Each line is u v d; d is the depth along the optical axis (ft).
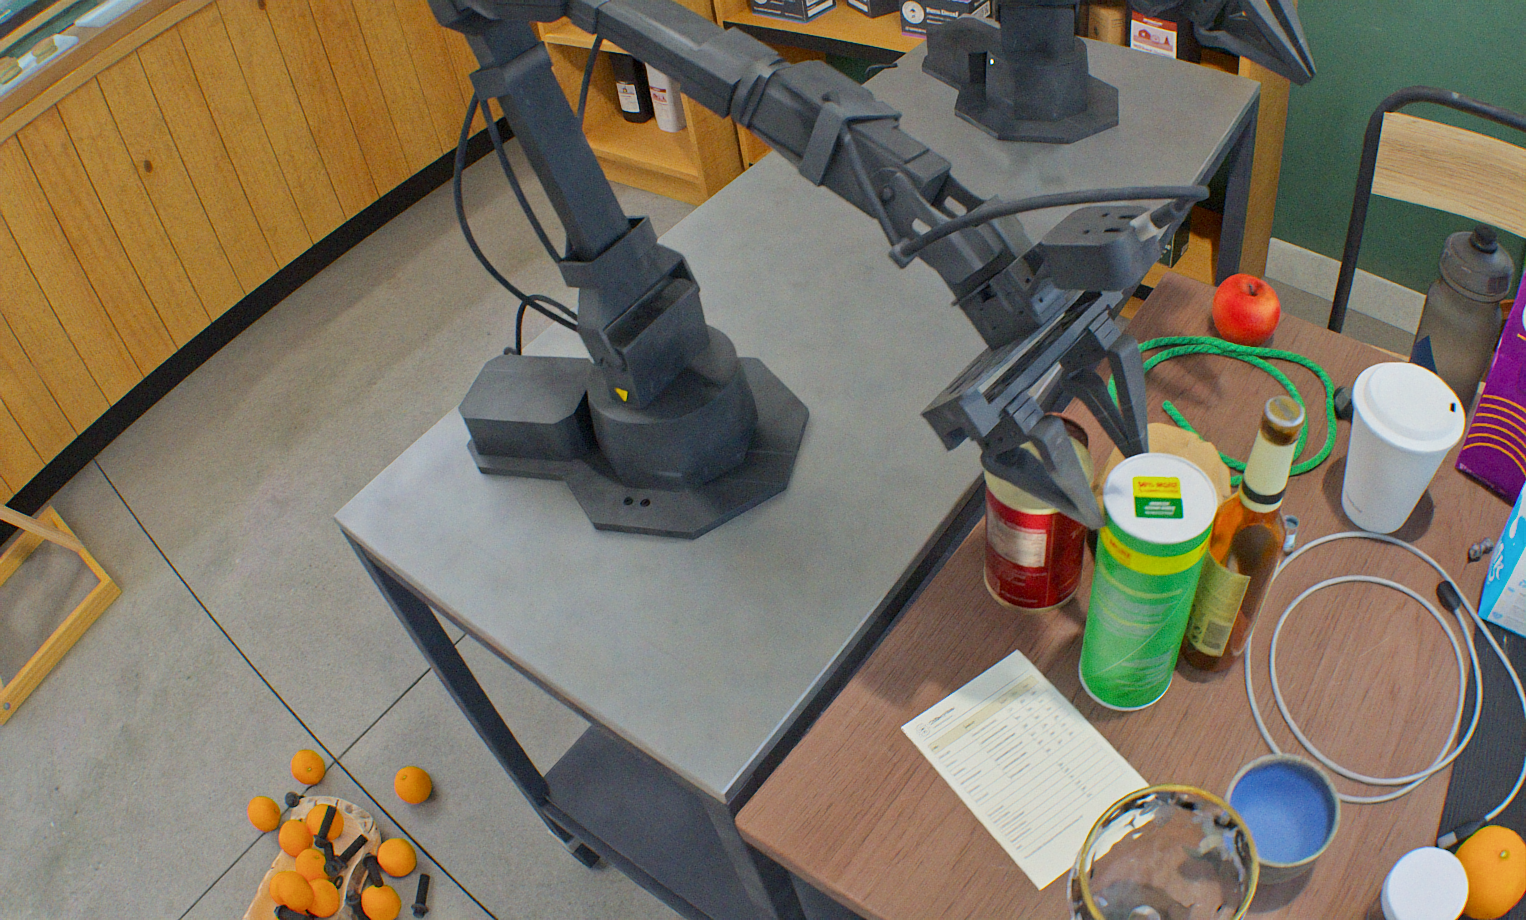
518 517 2.801
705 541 2.654
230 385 7.783
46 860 4.735
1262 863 1.697
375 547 2.794
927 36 4.278
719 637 2.440
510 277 8.154
